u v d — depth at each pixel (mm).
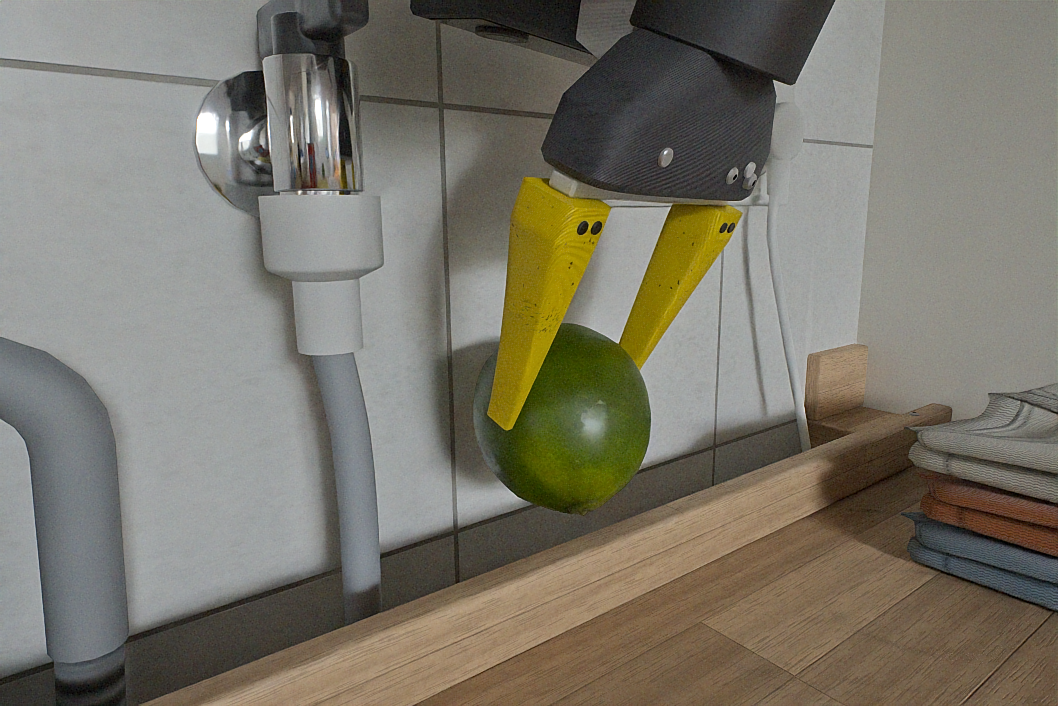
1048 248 445
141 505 253
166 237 245
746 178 246
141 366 246
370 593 254
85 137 226
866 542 327
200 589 270
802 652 246
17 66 213
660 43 197
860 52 494
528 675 236
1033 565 265
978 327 482
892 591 285
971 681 231
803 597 281
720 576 298
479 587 235
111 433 213
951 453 293
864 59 499
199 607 271
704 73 194
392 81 286
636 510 421
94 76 225
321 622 304
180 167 244
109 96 228
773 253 424
